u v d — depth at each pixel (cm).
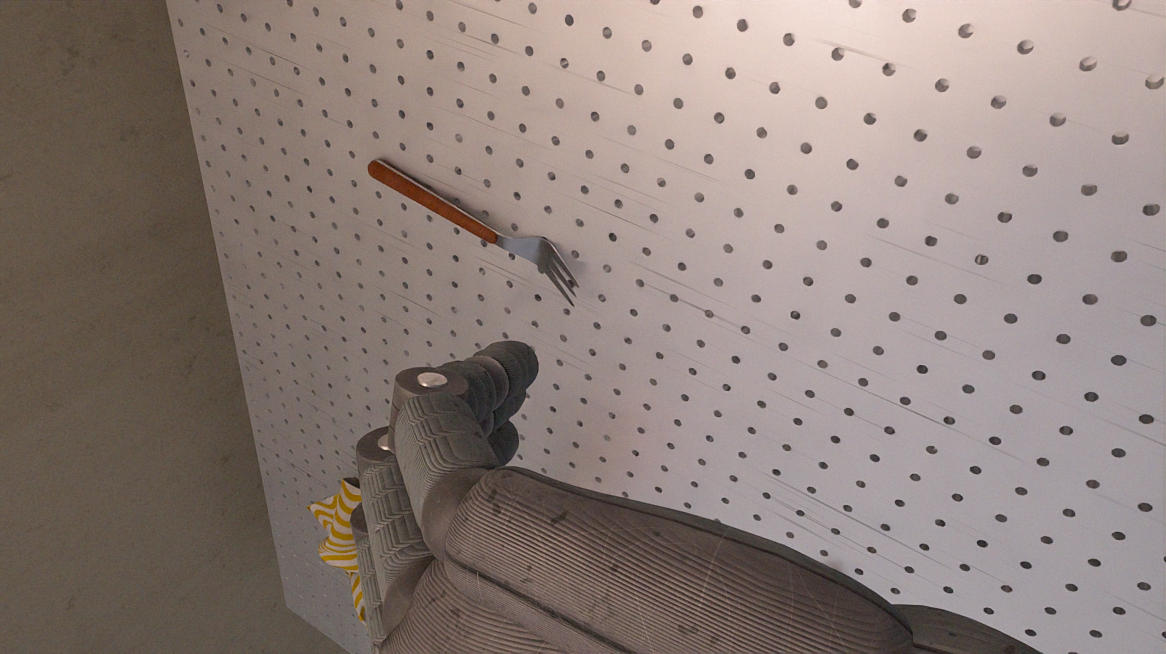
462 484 11.3
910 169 38.7
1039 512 44.3
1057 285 37.9
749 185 43.6
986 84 35.2
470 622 10.8
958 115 36.4
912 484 47.8
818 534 53.9
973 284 39.9
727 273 47.2
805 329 46.3
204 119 66.9
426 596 11.5
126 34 72.7
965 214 38.4
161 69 76.9
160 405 93.5
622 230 49.7
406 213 59.5
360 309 68.9
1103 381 39.0
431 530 11.1
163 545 103.5
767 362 48.9
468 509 10.7
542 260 54.3
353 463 83.6
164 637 111.1
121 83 74.1
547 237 53.3
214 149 68.3
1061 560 45.1
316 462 87.8
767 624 9.1
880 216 40.7
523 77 47.9
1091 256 36.5
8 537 83.1
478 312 60.9
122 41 72.6
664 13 41.3
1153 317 37.1
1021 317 39.5
